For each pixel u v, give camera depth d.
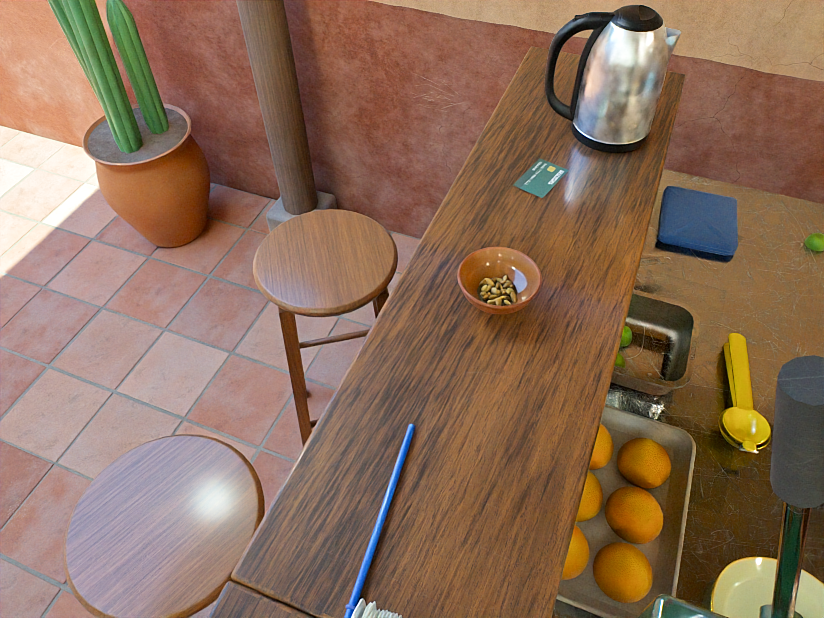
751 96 1.659
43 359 2.196
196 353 2.202
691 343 0.976
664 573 0.814
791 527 0.351
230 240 2.559
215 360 2.182
